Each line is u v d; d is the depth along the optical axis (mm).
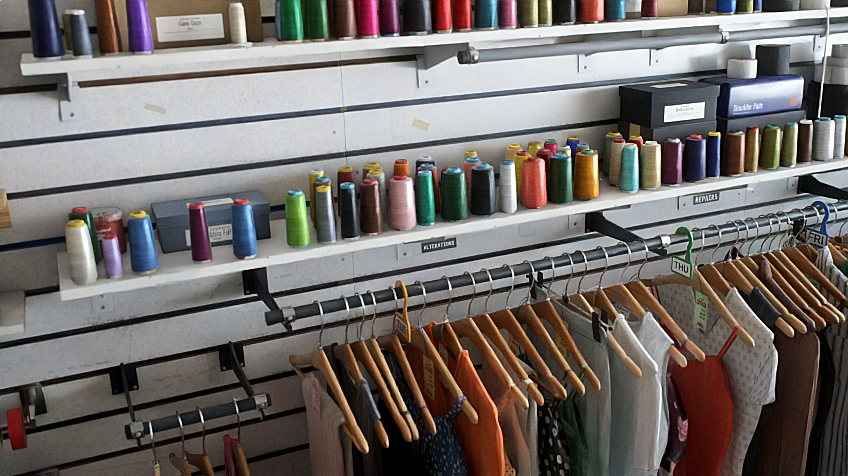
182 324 1813
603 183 2044
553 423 1807
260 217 1687
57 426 1762
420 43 1621
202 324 1832
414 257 2008
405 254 1989
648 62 2142
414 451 1678
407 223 1714
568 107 2077
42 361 1710
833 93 2278
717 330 2043
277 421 1972
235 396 1910
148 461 1864
